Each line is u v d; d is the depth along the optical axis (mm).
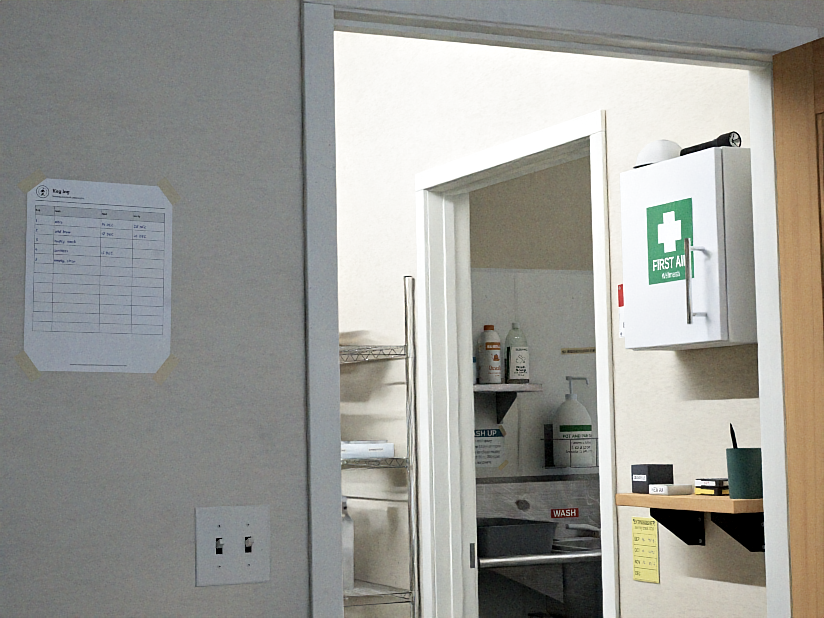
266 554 2387
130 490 2310
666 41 2780
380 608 4746
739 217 3068
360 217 4923
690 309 3052
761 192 2968
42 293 2274
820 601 2722
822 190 2736
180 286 2366
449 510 4438
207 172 2398
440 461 4441
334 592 2420
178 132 2383
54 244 2287
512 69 4051
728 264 3048
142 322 2334
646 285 3261
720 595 3226
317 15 2481
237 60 2432
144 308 2337
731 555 3195
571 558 5675
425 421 4452
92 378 2298
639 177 3290
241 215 2416
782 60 2838
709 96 3284
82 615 2266
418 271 4507
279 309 2431
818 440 2732
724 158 3063
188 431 2354
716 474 3245
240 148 2423
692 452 3321
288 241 2446
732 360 3201
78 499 2276
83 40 2330
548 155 3925
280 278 2436
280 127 2454
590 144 3678
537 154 3927
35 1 2304
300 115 2470
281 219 2444
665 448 3411
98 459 2293
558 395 6465
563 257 6528
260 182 2433
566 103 3806
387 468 4714
